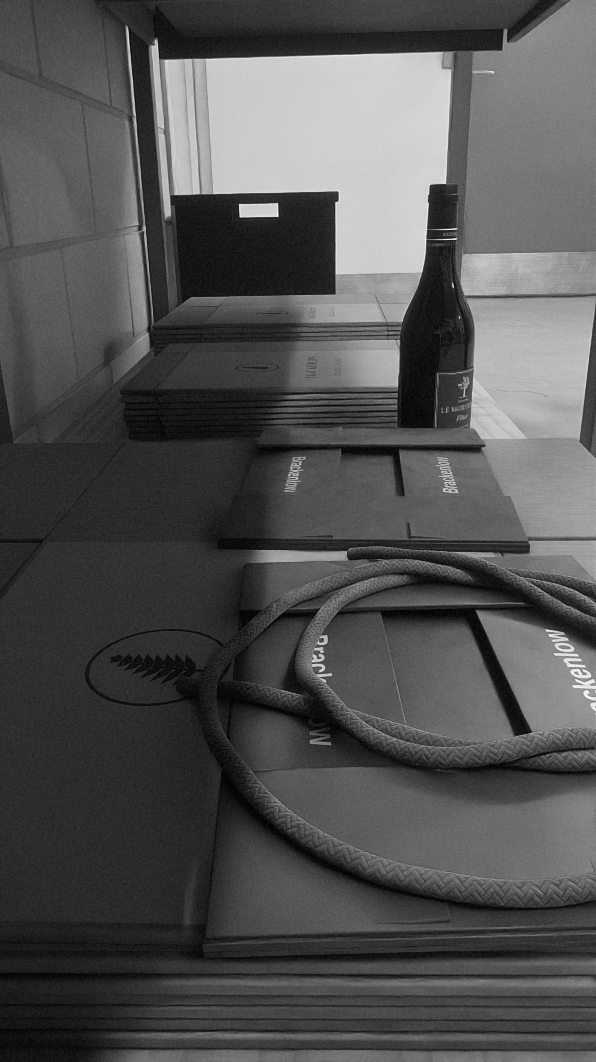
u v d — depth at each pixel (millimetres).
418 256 3219
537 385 2314
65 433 1099
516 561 534
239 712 391
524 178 3991
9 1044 300
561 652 430
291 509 623
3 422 906
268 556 571
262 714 387
